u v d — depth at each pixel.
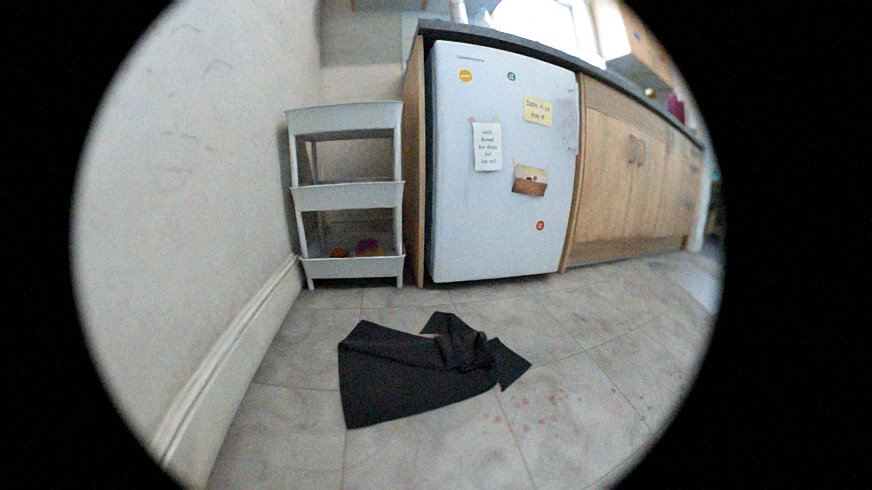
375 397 0.396
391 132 0.715
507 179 0.666
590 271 0.847
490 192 0.678
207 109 0.304
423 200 0.709
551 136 0.621
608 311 0.566
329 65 1.000
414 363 0.475
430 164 0.742
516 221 0.715
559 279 0.810
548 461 0.220
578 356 0.431
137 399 0.124
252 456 0.237
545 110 0.590
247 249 0.488
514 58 0.531
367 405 0.377
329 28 0.916
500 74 0.552
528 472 0.213
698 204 0.780
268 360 0.469
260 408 0.339
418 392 0.406
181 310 0.260
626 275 0.767
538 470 0.211
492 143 0.623
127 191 0.162
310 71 0.865
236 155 0.428
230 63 0.332
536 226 0.726
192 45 0.207
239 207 0.455
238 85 0.385
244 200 0.475
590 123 0.632
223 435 0.252
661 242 0.939
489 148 0.629
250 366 0.410
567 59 0.515
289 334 0.568
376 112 0.608
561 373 0.397
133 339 0.154
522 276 0.859
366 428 0.329
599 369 0.373
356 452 0.282
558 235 0.745
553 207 0.706
